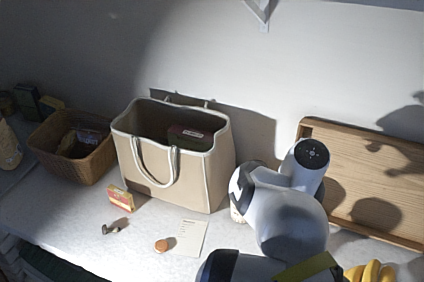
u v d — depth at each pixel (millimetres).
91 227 1551
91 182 1676
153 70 1550
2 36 1864
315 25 1159
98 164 1736
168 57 1479
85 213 1600
